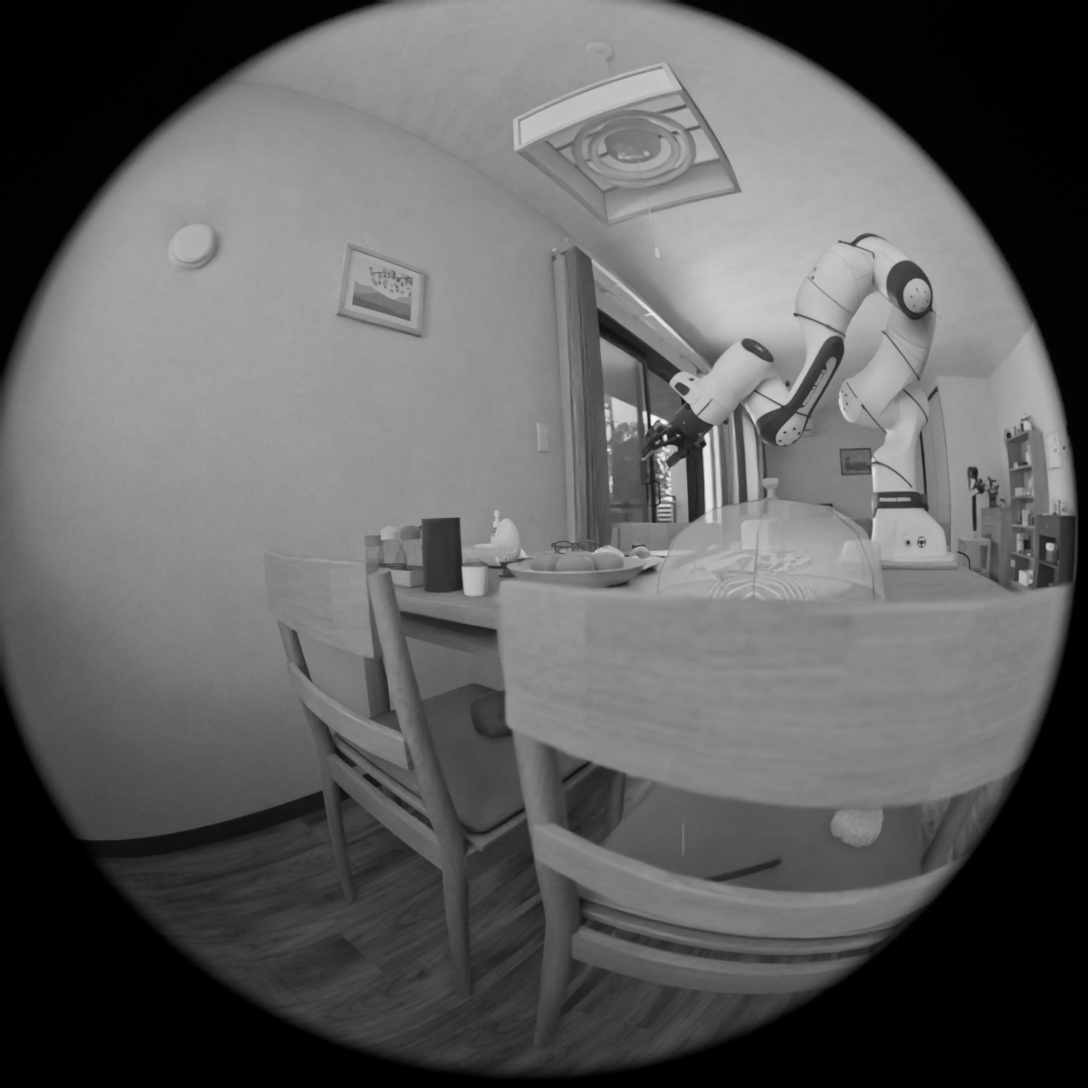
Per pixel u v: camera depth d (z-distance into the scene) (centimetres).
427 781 42.8
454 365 148.8
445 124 120.0
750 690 16.1
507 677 26.0
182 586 79.8
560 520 199.3
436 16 53.8
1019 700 7.9
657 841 41.5
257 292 90.5
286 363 100.3
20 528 42.0
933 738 10.8
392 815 54.2
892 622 12.5
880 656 12.8
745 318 310.7
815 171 120.3
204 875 58.4
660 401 611.4
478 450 158.6
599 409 190.7
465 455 153.5
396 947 54.7
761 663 15.9
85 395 56.2
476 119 118.9
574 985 36.0
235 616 90.5
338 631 43.1
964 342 231.7
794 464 624.0
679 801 49.1
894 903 10.7
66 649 51.9
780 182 138.7
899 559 66.0
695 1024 28.4
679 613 18.2
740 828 40.2
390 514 129.0
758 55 56.3
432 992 43.0
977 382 297.1
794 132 98.4
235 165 72.8
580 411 184.5
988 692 9.3
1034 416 170.0
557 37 70.9
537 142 71.5
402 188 124.0
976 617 10.1
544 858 27.6
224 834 76.1
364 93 91.3
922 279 40.0
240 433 91.7
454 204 144.8
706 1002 34.2
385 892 72.0
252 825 83.7
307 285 102.2
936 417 379.5
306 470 107.1
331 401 112.2
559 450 199.3
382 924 61.1
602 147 137.9
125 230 51.8
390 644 40.6
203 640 83.1
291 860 76.4
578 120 63.8
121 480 67.0
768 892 17.0
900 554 67.6
